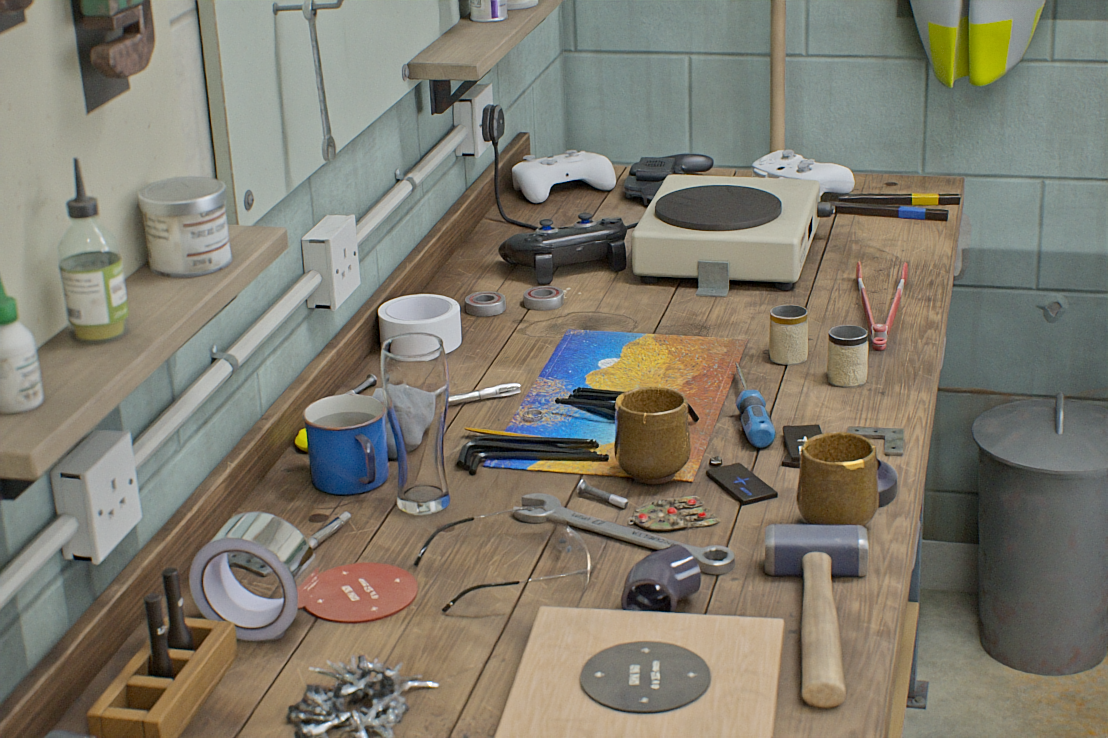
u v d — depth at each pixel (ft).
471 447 6.724
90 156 5.275
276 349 6.870
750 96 10.694
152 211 5.435
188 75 6.015
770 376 7.309
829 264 8.422
